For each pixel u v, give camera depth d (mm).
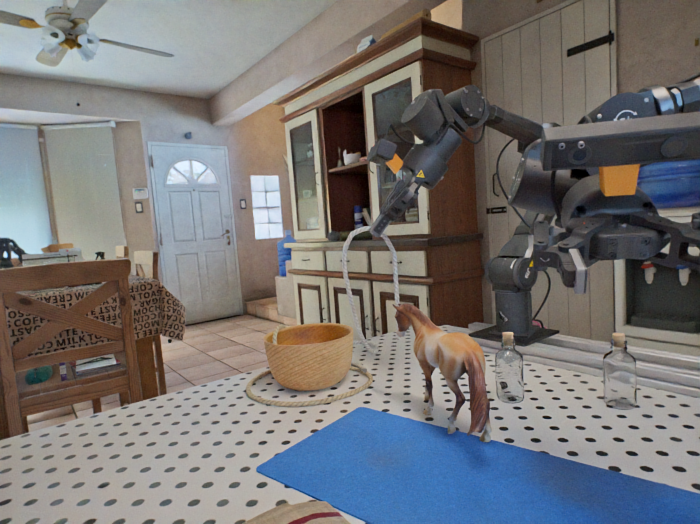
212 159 5151
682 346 1583
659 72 1860
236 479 498
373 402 686
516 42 2326
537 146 467
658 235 356
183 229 4971
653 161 367
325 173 3115
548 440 534
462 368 528
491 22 2439
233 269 5346
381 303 2709
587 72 2069
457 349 532
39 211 4596
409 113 752
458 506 420
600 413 595
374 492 451
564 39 2134
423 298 2429
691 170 1812
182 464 540
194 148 5021
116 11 3045
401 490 451
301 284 3438
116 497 480
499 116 825
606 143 364
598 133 364
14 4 2877
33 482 524
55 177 4635
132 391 1867
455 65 2444
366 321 2852
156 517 440
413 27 2257
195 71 4234
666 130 349
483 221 2624
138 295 2283
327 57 3354
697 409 588
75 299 2115
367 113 2665
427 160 753
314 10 3220
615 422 568
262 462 530
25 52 3582
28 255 2538
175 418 680
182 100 4926
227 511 441
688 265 345
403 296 2546
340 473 490
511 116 843
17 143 4471
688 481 438
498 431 565
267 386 791
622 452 497
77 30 2726
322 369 726
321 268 3198
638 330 1689
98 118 4490
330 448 547
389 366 853
